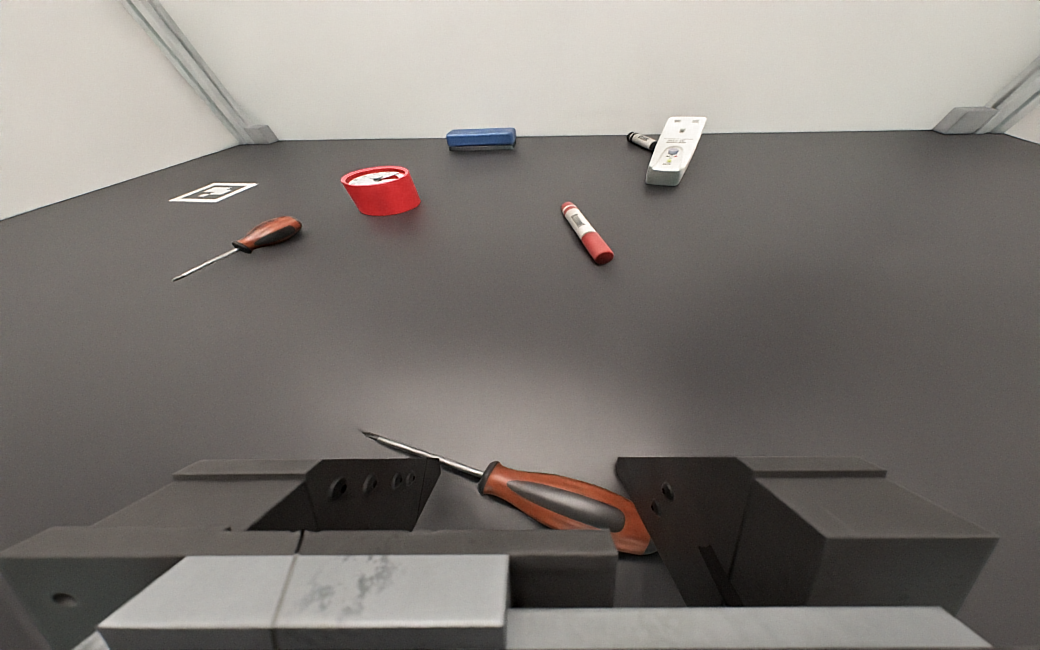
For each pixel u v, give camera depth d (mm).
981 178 361
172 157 589
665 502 92
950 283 230
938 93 468
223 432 171
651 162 374
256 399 186
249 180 500
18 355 226
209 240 347
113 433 174
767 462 58
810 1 409
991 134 475
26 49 427
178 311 254
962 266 244
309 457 158
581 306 233
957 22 406
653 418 164
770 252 272
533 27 473
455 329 222
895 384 171
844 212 318
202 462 60
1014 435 148
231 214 400
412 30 498
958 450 144
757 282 243
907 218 303
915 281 234
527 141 586
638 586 115
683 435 156
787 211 326
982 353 183
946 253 257
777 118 526
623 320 219
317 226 360
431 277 271
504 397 178
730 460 62
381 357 206
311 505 58
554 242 304
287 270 292
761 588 55
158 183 514
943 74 450
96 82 489
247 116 667
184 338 230
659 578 117
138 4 498
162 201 449
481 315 231
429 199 402
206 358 213
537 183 423
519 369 192
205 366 208
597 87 527
